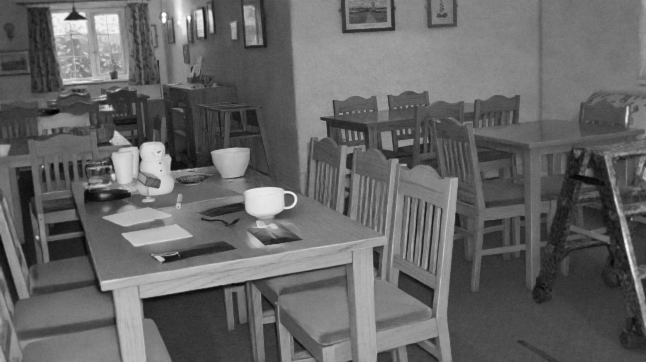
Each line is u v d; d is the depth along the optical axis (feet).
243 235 6.953
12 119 22.388
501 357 9.700
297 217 7.543
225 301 11.106
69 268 9.475
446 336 7.590
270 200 7.436
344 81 19.664
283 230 6.982
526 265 12.173
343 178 10.178
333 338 7.012
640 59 18.155
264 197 7.415
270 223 7.358
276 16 19.985
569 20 20.360
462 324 10.888
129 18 35.858
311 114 19.467
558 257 11.156
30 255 16.165
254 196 7.428
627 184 12.485
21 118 22.749
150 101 34.215
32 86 35.060
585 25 19.799
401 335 7.357
